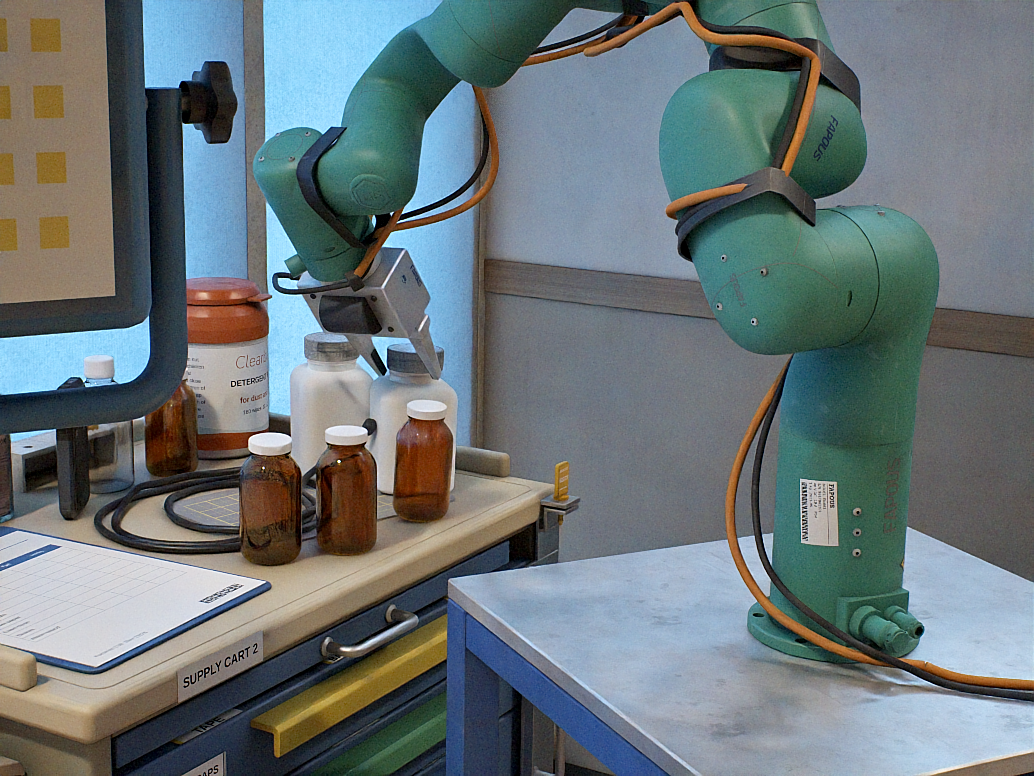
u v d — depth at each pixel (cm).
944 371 240.4
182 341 67.9
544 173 268.2
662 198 258.3
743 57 117.0
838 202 244.0
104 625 132.9
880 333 116.0
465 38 137.2
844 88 118.0
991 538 241.4
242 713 136.1
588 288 267.2
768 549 143.0
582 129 263.2
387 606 152.2
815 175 116.3
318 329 240.3
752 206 110.1
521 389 277.7
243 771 136.9
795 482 119.2
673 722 108.4
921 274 115.6
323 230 152.3
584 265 267.5
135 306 64.3
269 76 223.6
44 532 156.7
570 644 121.1
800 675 116.3
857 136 117.6
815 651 118.8
